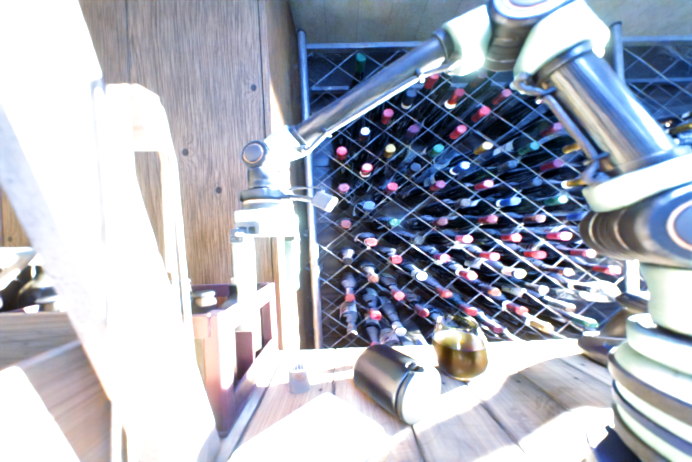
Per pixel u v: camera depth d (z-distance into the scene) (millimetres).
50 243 116
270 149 275
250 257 256
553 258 774
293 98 789
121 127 136
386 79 230
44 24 111
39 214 111
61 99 116
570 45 168
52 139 112
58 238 115
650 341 169
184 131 507
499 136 915
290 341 563
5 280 256
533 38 179
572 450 232
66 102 118
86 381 154
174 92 507
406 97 666
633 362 179
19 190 108
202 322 257
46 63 111
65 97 118
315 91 930
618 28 712
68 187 117
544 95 188
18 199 109
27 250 116
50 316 230
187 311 176
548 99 187
